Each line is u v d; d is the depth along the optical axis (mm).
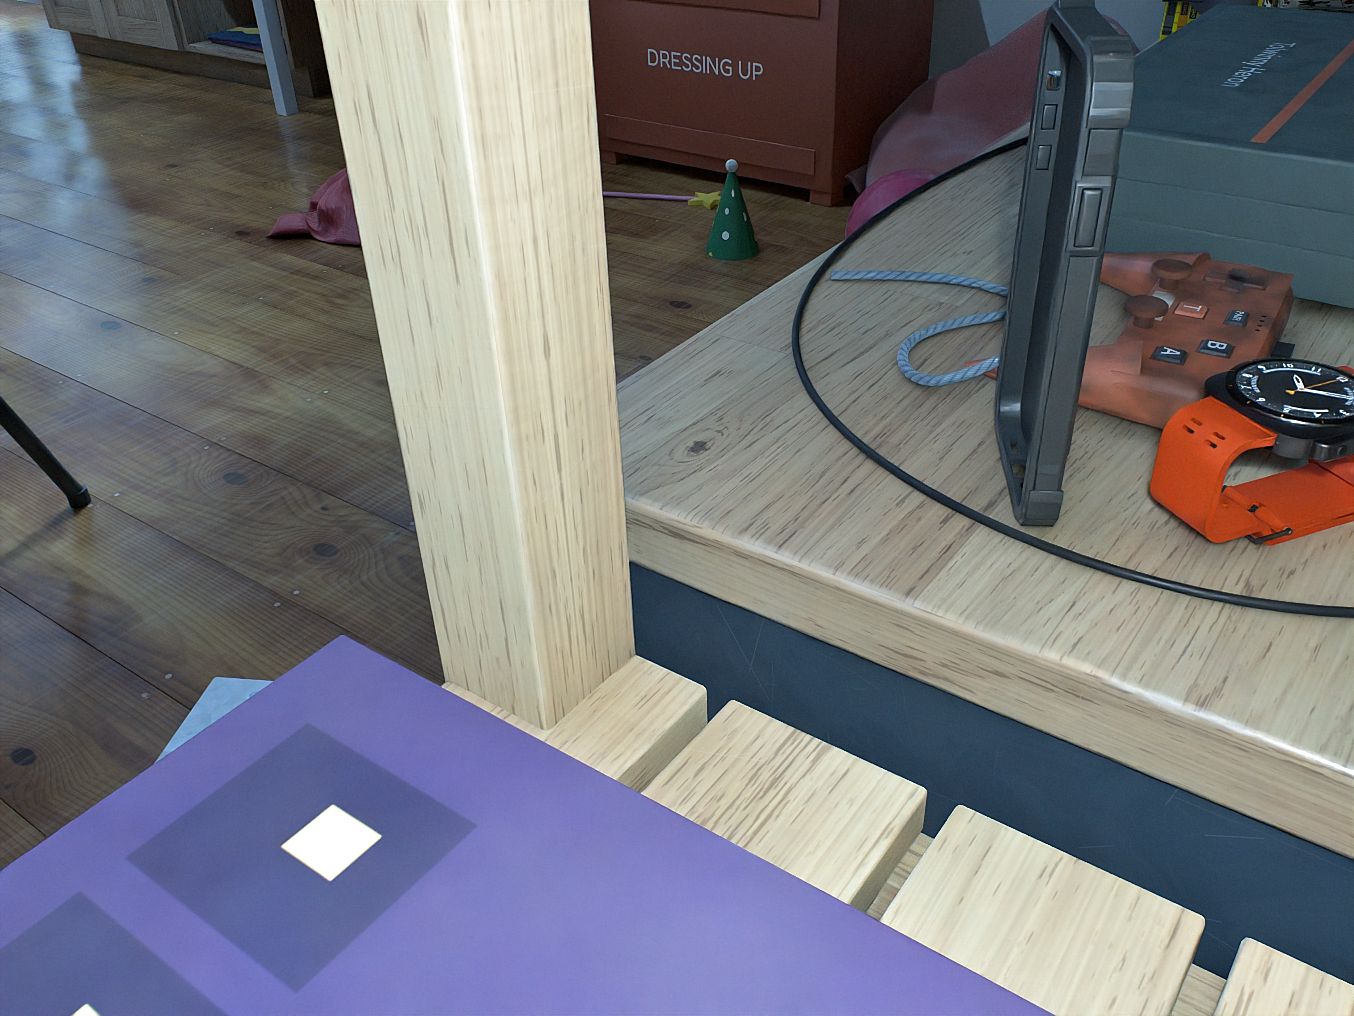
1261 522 384
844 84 2194
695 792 309
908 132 2216
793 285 587
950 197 688
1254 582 376
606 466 314
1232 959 368
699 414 480
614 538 328
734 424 472
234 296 2030
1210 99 590
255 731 242
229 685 1188
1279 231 532
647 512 427
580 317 285
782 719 443
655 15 2330
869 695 409
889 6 2244
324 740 239
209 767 234
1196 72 634
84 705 1171
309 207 2332
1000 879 283
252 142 2814
